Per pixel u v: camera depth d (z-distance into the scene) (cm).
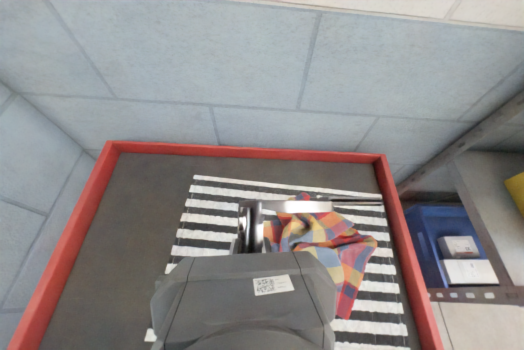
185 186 50.1
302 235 43.3
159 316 13.0
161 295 12.7
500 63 39.2
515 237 49.7
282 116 50.7
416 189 86.8
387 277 44.0
